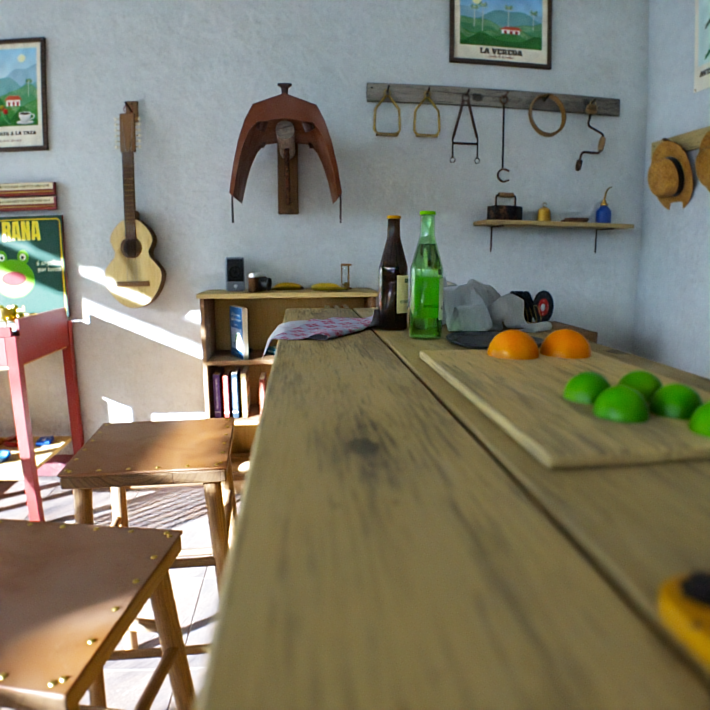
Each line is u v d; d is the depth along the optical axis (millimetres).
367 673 189
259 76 2472
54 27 2323
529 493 346
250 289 2396
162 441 1224
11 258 2464
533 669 189
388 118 2573
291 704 174
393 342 919
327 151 2124
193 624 1623
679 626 198
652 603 224
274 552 270
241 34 2426
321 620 218
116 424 1343
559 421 445
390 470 376
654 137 2655
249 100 2489
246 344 2434
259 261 2637
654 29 2572
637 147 2729
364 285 2715
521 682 183
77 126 2423
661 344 2682
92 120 2426
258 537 285
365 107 2552
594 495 332
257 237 2614
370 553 270
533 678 184
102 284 2574
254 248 2623
